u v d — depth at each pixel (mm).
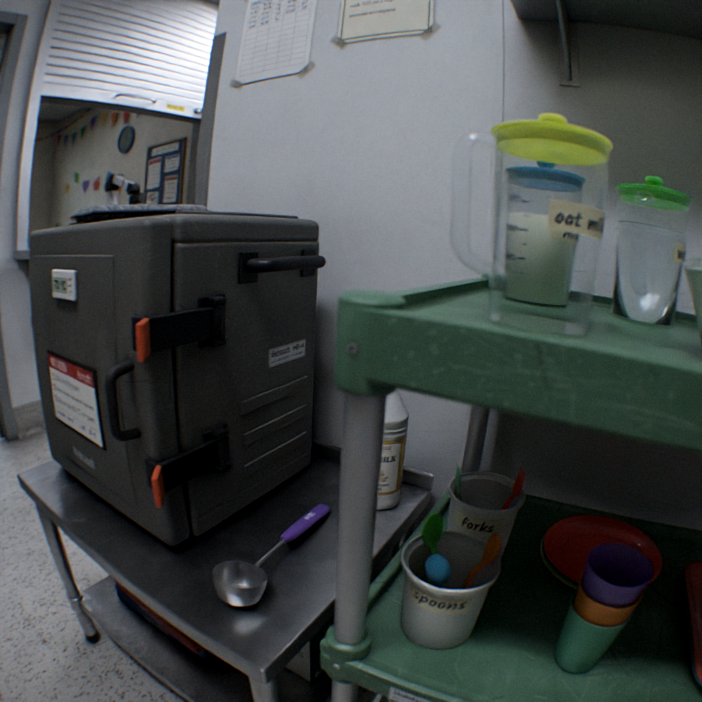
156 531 608
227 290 620
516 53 645
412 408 899
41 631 834
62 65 1507
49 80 1482
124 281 514
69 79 1577
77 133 4414
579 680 371
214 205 1029
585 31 573
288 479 869
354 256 886
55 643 815
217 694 675
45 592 974
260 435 744
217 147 990
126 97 1918
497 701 358
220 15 905
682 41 492
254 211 976
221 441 638
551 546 591
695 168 555
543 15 579
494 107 692
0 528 1171
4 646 735
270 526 716
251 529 702
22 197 1575
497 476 626
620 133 604
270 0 827
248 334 679
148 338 491
